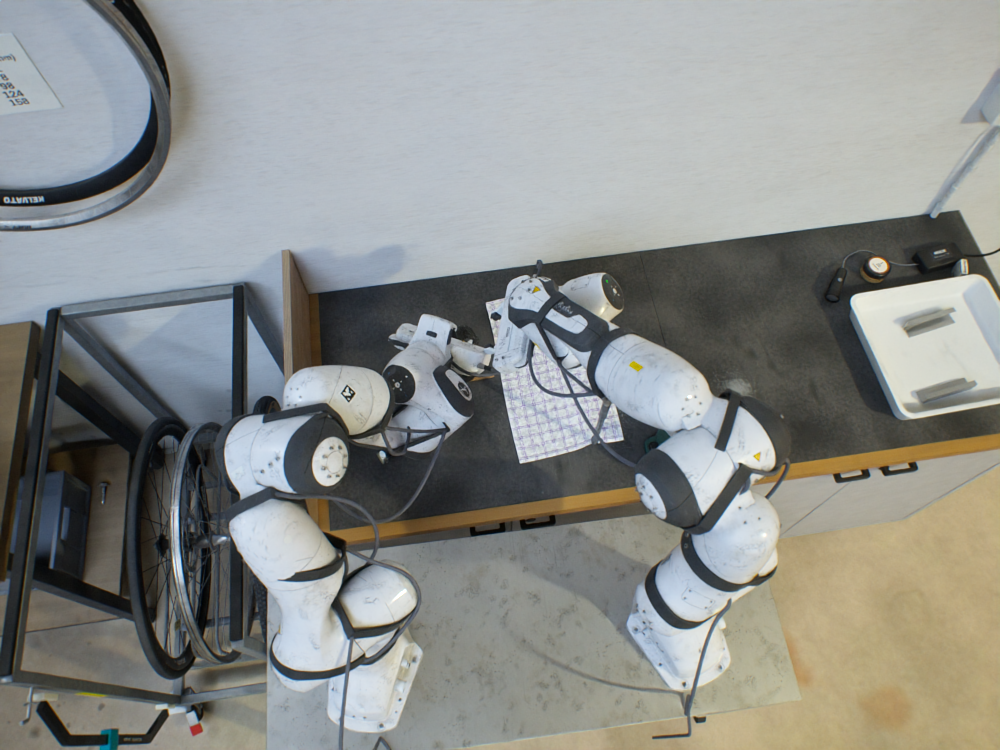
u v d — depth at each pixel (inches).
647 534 64.04
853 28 55.06
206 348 81.42
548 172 64.20
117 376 80.45
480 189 64.87
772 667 59.23
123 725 87.81
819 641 90.87
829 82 59.57
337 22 48.46
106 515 92.15
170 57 48.96
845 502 81.83
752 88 58.93
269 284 72.70
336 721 57.63
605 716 57.84
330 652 45.97
